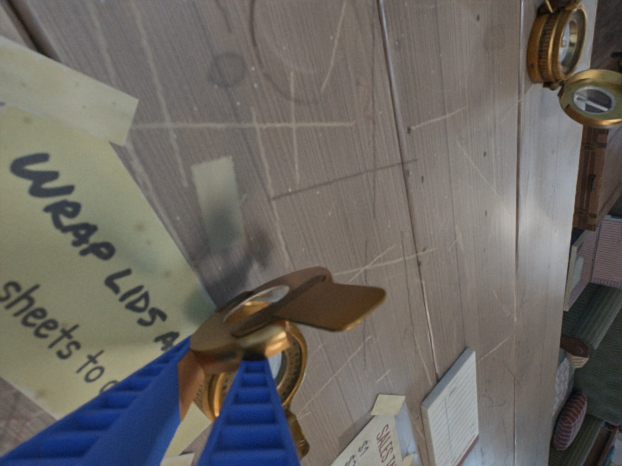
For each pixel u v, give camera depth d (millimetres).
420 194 300
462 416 457
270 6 181
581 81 384
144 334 182
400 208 288
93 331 166
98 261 160
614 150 1845
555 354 711
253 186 200
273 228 216
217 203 189
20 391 155
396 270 306
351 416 319
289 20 189
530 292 530
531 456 801
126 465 101
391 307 315
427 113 279
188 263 188
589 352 2377
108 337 171
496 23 306
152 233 172
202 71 168
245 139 190
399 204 286
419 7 245
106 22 142
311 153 219
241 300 185
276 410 103
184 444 214
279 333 137
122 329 174
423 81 267
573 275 2348
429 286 347
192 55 164
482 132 336
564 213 535
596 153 1786
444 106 290
